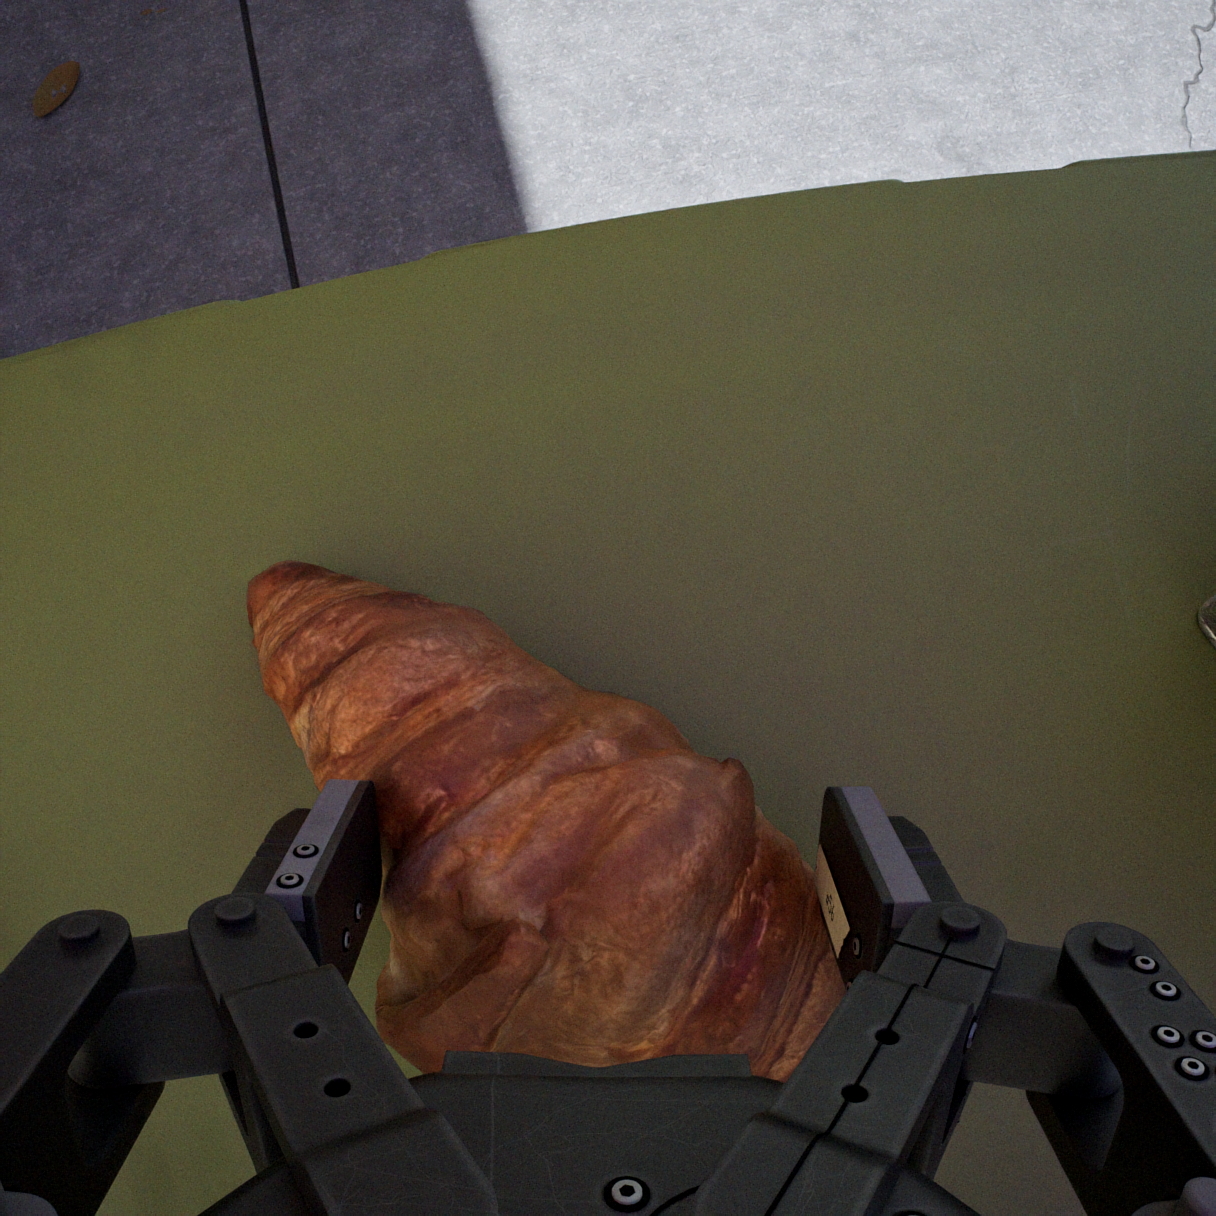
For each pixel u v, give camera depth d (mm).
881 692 202
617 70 1033
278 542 207
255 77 1037
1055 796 198
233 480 210
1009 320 218
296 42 1045
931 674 202
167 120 1028
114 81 1040
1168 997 102
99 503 210
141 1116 110
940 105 1027
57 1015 95
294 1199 77
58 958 105
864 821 146
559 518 208
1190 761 199
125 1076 110
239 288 987
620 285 218
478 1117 88
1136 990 104
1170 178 224
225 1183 184
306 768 199
